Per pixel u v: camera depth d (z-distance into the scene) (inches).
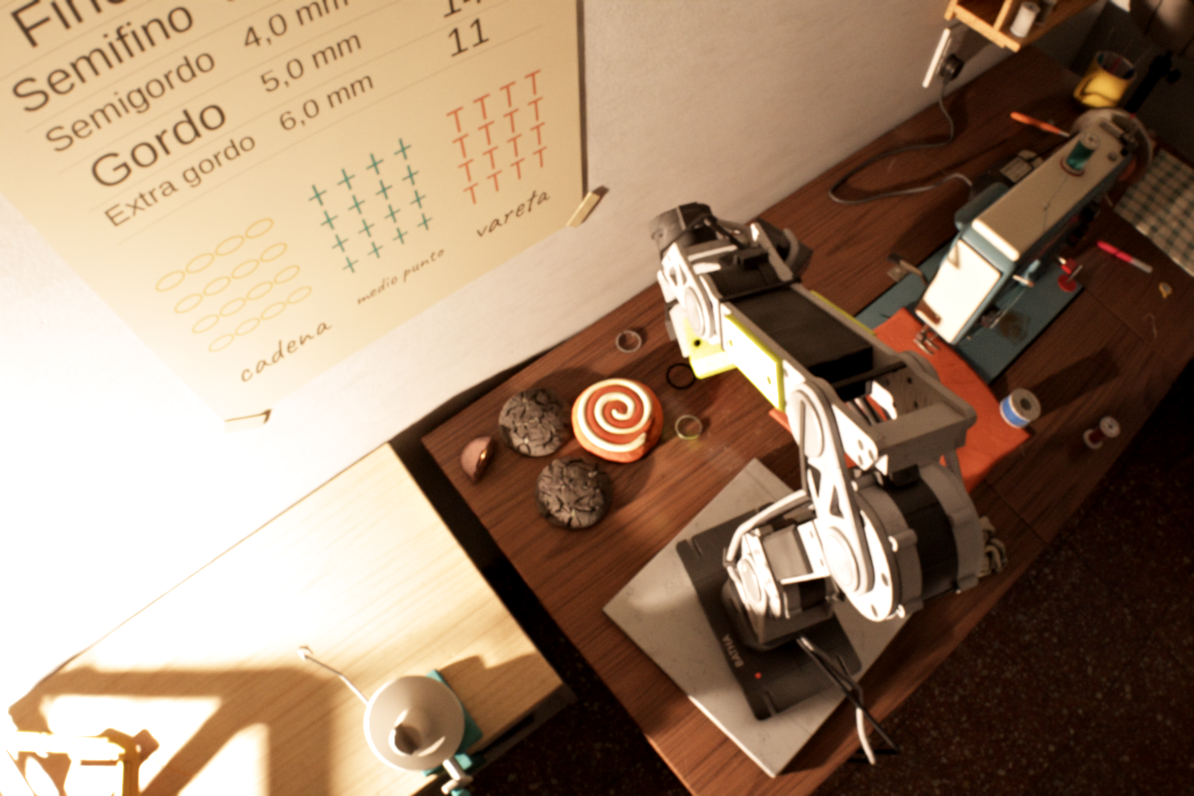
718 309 20.61
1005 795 50.76
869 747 26.90
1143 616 56.99
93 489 22.23
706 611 29.10
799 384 15.83
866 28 33.30
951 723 53.74
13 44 11.71
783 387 17.37
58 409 18.97
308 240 21.26
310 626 28.13
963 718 53.88
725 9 25.71
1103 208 40.73
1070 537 60.81
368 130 19.71
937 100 46.71
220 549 30.22
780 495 31.83
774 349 17.51
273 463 28.42
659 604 29.65
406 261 25.00
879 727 27.13
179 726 26.05
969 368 35.04
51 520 21.75
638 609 29.57
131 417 21.30
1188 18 40.02
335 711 26.55
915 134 43.41
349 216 21.68
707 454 33.29
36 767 24.92
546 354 35.93
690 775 26.81
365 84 18.46
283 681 27.05
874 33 34.17
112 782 23.39
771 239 26.86
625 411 33.45
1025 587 58.82
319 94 17.74
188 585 28.84
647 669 28.82
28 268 15.40
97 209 15.67
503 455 33.36
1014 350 35.61
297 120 17.88
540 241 29.55
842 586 16.06
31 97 12.72
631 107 26.76
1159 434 65.49
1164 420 66.23
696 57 26.89
